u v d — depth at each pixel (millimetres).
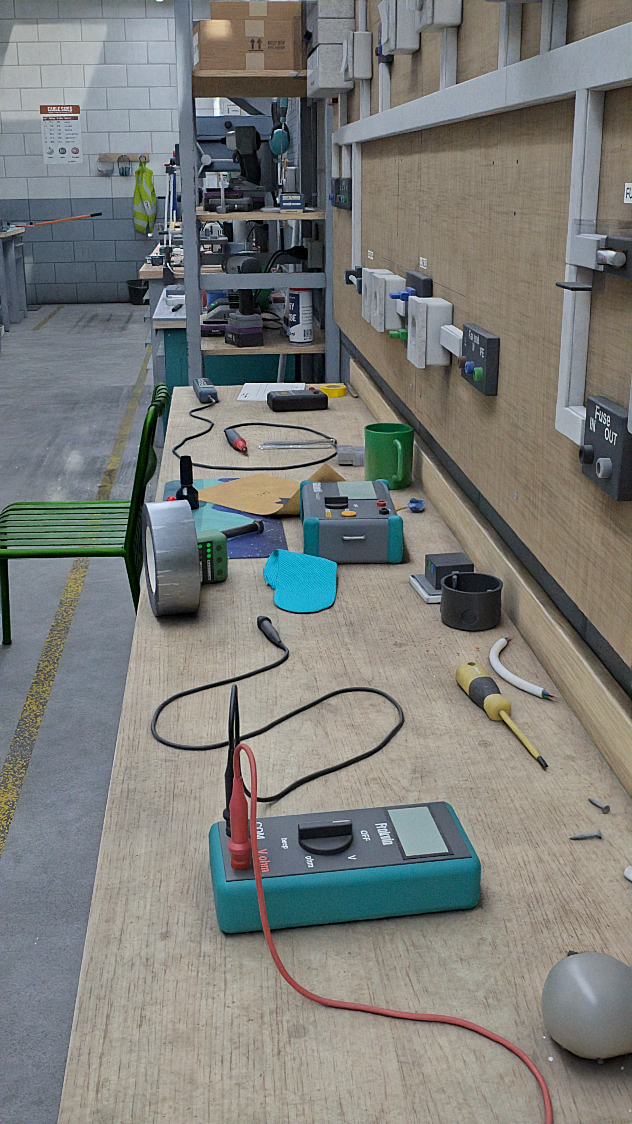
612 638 886
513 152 1120
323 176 3394
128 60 11580
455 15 1311
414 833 794
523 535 1138
